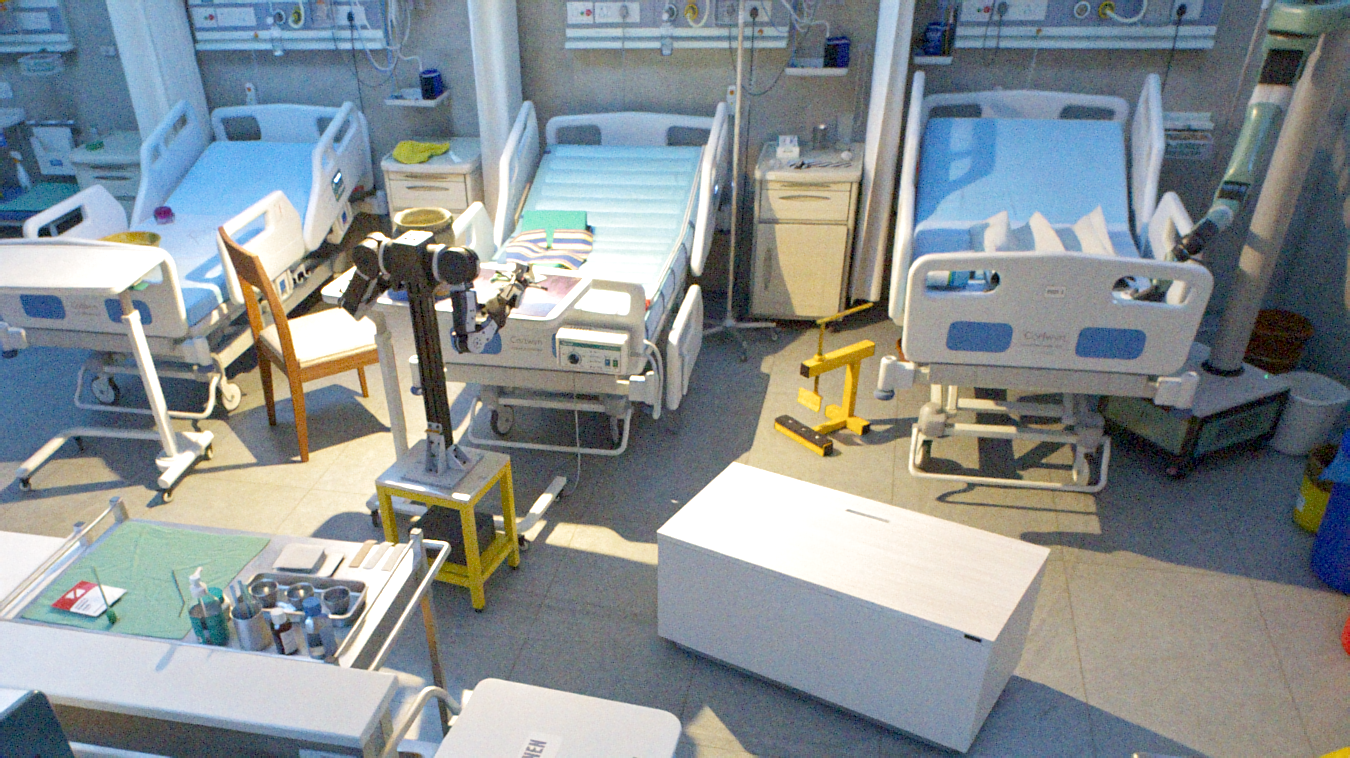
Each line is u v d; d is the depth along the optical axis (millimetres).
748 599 3291
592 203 5234
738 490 3532
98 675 2094
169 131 5905
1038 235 4369
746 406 5007
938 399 4376
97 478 4770
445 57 5737
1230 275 5402
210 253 5116
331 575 2499
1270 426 4352
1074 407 4349
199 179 5804
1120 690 3380
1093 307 3595
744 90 5465
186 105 5867
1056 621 3660
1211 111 5011
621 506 4383
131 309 4295
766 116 5511
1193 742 3191
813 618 3181
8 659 2148
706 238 5016
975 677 2960
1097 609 3699
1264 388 4235
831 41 5203
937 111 5303
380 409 5175
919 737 3240
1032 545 3198
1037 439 4189
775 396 5069
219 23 5863
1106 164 4724
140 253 4304
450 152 5638
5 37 6216
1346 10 3487
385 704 2008
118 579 2525
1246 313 4185
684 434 4831
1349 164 4796
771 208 5287
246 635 2261
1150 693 3363
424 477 3676
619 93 5623
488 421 5028
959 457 4537
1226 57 4875
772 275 5449
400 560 2446
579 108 5717
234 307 4961
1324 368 4795
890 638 3056
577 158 5456
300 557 2526
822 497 3469
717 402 5055
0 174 6836
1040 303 3629
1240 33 4812
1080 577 3844
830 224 5692
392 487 3680
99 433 4896
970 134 4941
